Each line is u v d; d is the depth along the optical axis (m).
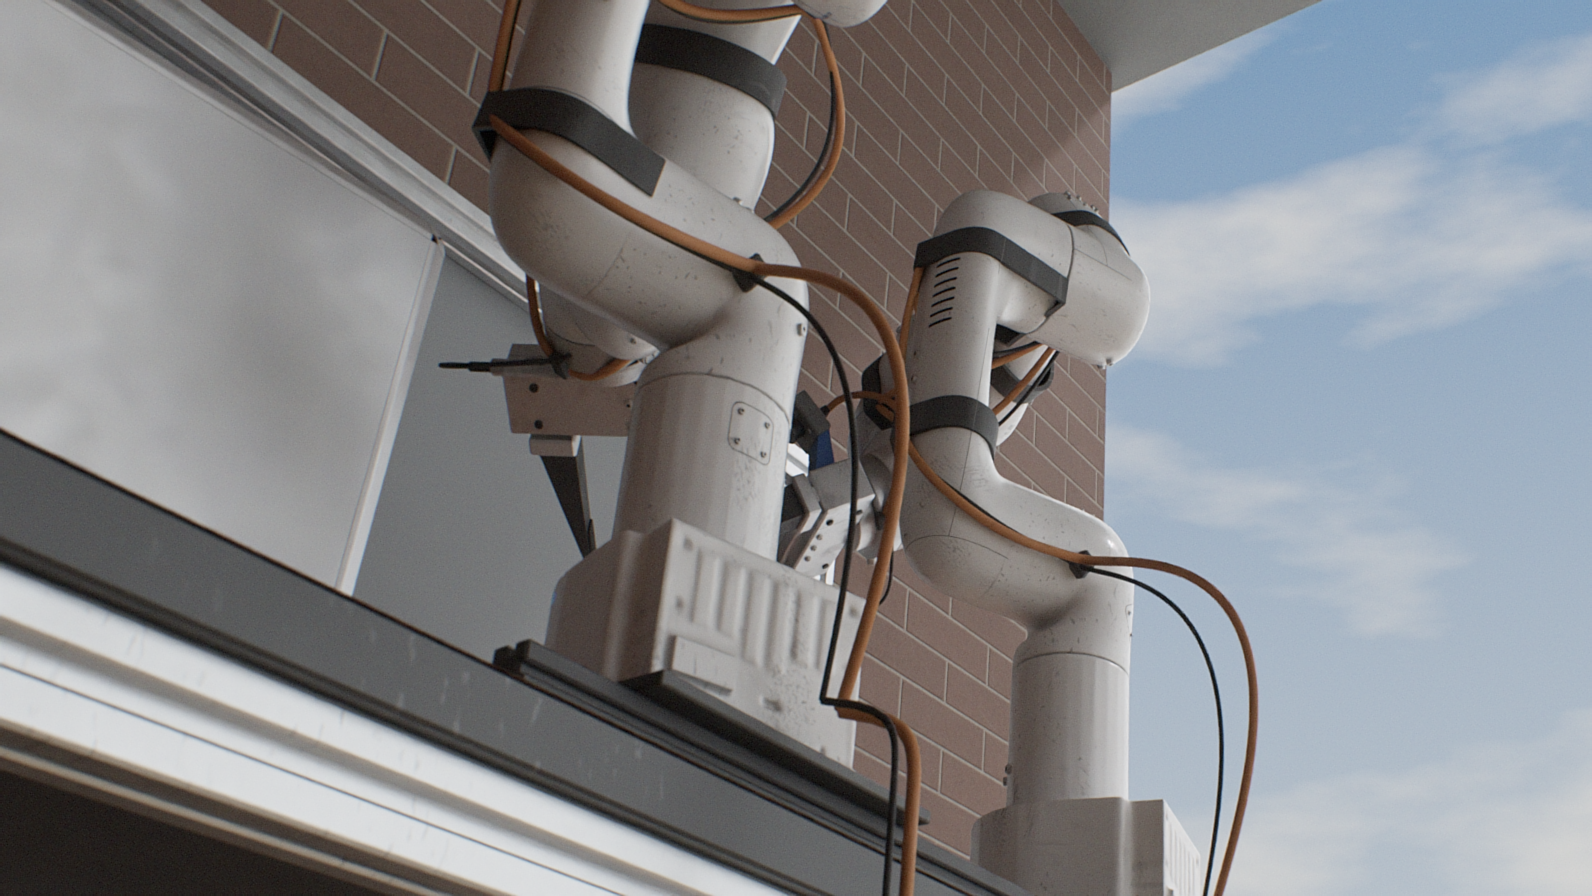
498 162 0.742
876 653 2.250
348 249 0.872
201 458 0.791
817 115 2.389
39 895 0.717
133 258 0.781
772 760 0.668
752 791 0.639
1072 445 2.898
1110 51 3.343
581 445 1.085
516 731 0.540
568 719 0.561
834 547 1.282
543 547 1.637
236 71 1.390
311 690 0.489
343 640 0.490
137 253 0.782
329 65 1.630
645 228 0.734
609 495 1.732
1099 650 1.021
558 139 0.727
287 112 1.430
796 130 2.333
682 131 0.899
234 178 0.828
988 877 0.789
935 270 1.076
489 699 0.533
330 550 0.836
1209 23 3.264
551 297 0.974
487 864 0.531
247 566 0.467
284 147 0.852
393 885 0.528
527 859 0.547
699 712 0.625
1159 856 0.927
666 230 0.722
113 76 0.787
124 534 0.438
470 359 1.603
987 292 1.053
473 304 1.620
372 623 0.500
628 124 0.756
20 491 0.416
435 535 1.523
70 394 0.748
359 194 0.883
